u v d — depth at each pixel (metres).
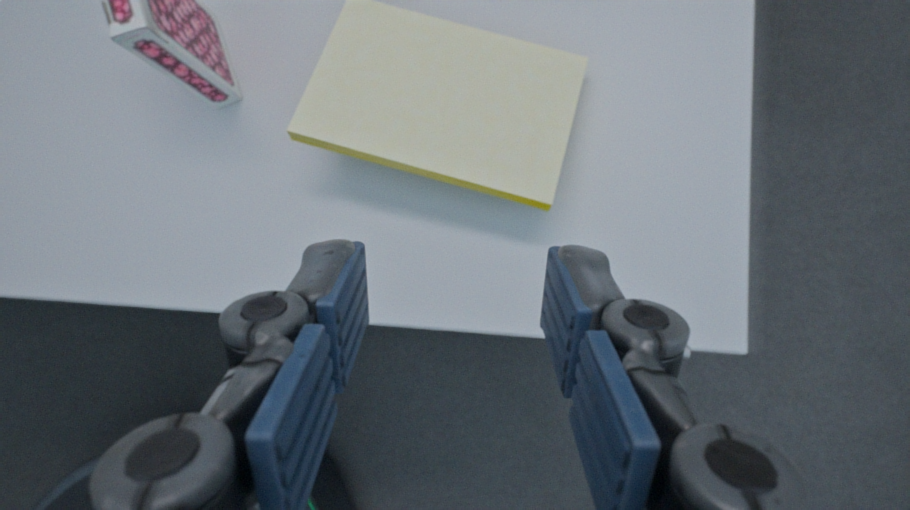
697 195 0.311
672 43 0.323
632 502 0.071
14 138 0.363
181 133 0.351
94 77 0.362
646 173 0.316
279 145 0.342
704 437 0.066
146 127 0.354
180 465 0.060
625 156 0.318
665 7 0.326
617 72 0.324
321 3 0.350
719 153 0.313
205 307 0.336
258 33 0.353
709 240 0.308
